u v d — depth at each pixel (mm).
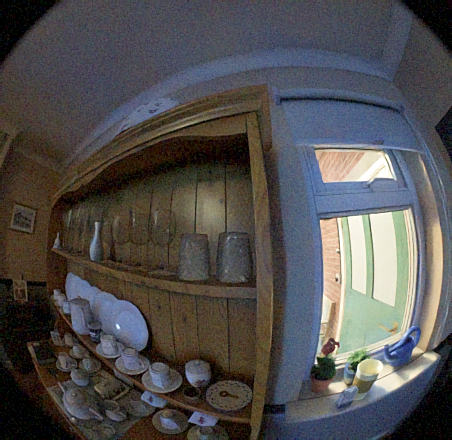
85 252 571
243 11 284
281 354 306
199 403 171
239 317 336
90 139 975
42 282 829
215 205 423
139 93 732
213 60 590
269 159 451
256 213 214
